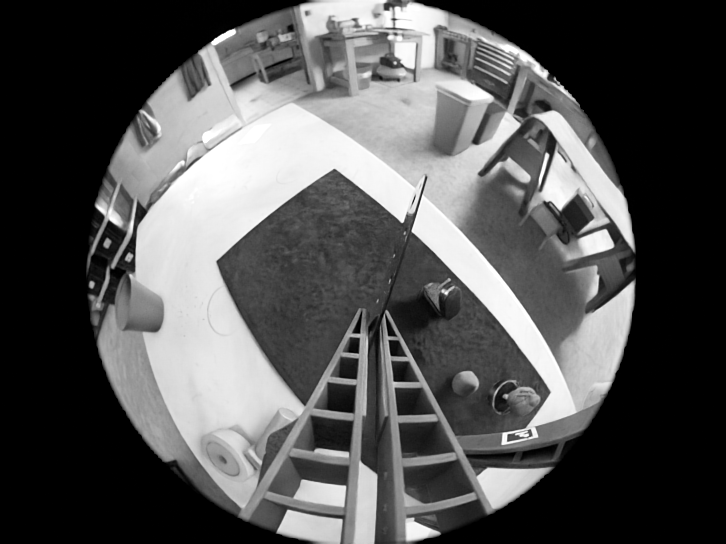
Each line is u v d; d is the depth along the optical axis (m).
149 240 0.425
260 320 0.324
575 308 0.940
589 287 0.968
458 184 1.298
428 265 0.338
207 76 0.906
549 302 0.985
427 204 0.382
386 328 0.097
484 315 0.304
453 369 0.281
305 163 0.441
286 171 0.437
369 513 0.192
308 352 0.304
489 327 0.297
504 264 1.092
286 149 0.468
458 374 0.259
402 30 1.129
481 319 0.303
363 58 1.757
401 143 1.461
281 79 2.352
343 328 0.314
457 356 0.287
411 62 2.068
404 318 0.313
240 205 0.416
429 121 1.574
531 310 0.985
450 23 1.243
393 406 0.052
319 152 0.451
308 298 0.332
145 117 0.699
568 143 0.593
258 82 2.503
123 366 0.945
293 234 0.373
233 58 2.063
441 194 1.273
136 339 1.051
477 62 1.508
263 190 0.423
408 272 0.336
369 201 0.385
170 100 0.837
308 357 0.302
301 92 1.981
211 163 0.495
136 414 0.766
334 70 1.775
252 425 0.267
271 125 0.525
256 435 0.260
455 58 1.861
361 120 1.606
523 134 0.775
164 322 0.335
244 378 0.296
